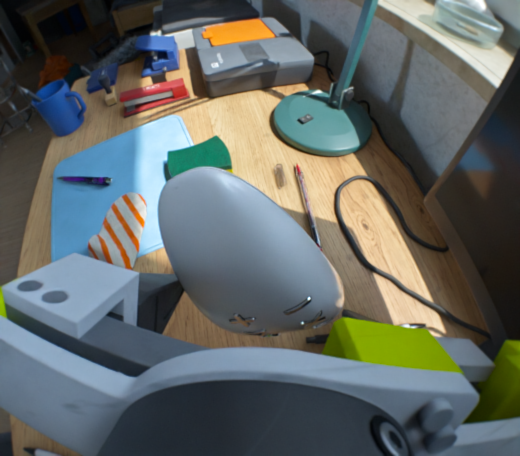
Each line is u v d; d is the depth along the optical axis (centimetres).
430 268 29.5
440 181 19.8
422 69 33.0
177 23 64.8
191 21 64.5
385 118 46.6
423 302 27.1
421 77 33.8
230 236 8.3
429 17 30.5
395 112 43.1
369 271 30.2
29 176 152.1
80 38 295.0
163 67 56.1
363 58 46.7
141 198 37.8
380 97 46.0
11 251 122.3
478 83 22.2
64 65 177.1
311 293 10.1
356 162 39.0
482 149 14.6
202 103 49.2
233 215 8.1
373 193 35.8
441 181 19.7
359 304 28.3
